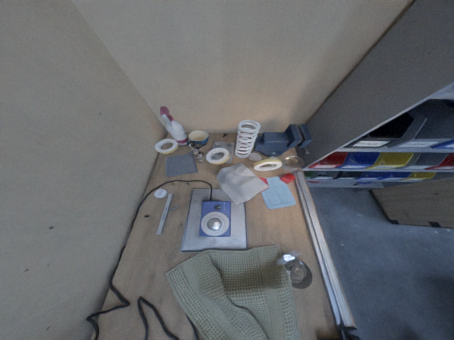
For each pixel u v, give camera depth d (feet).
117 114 1.384
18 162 0.737
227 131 2.526
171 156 2.012
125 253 1.373
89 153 1.113
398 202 3.878
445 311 3.115
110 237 1.327
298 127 1.789
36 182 0.808
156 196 1.661
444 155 2.076
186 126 2.390
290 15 1.030
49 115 0.861
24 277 0.767
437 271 3.521
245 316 1.065
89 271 1.130
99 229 1.212
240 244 1.412
